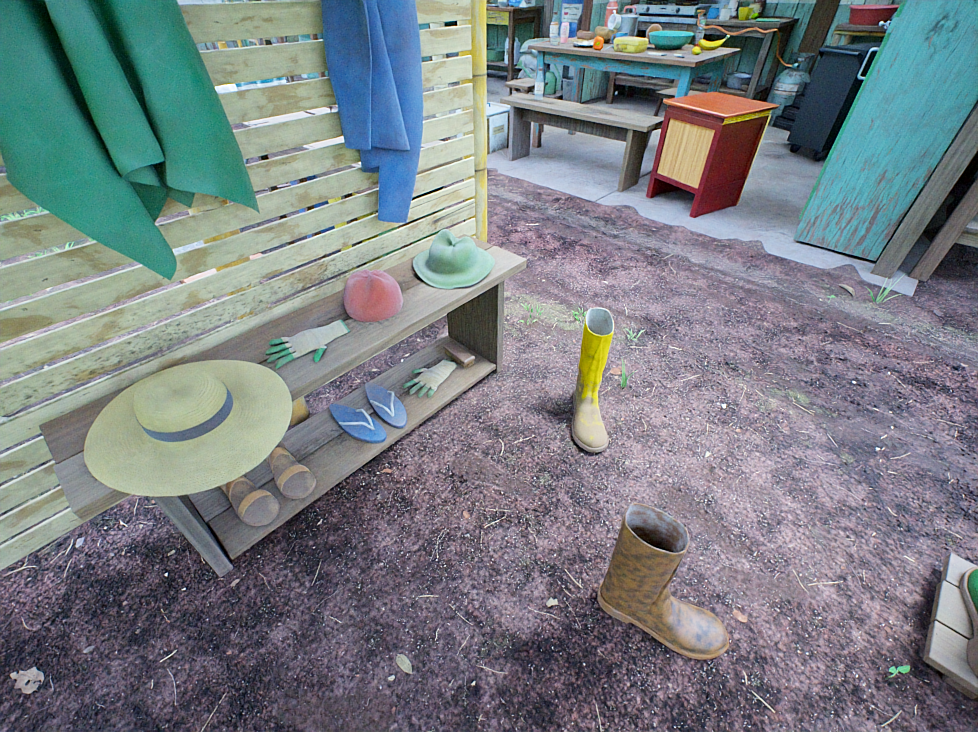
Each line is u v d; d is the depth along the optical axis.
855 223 2.362
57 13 0.710
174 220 1.038
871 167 2.219
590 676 1.013
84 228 0.851
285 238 1.245
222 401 0.952
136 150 0.835
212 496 1.302
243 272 1.203
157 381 0.943
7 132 0.748
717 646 1.022
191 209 1.081
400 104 1.224
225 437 0.951
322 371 1.113
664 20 4.482
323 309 1.318
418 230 1.582
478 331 1.715
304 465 1.381
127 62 0.816
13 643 1.078
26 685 1.015
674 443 1.503
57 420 0.998
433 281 1.413
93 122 0.840
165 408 0.897
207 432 0.933
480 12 1.385
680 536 0.916
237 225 1.140
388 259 1.541
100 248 0.964
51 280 0.931
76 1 0.716
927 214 2.081
